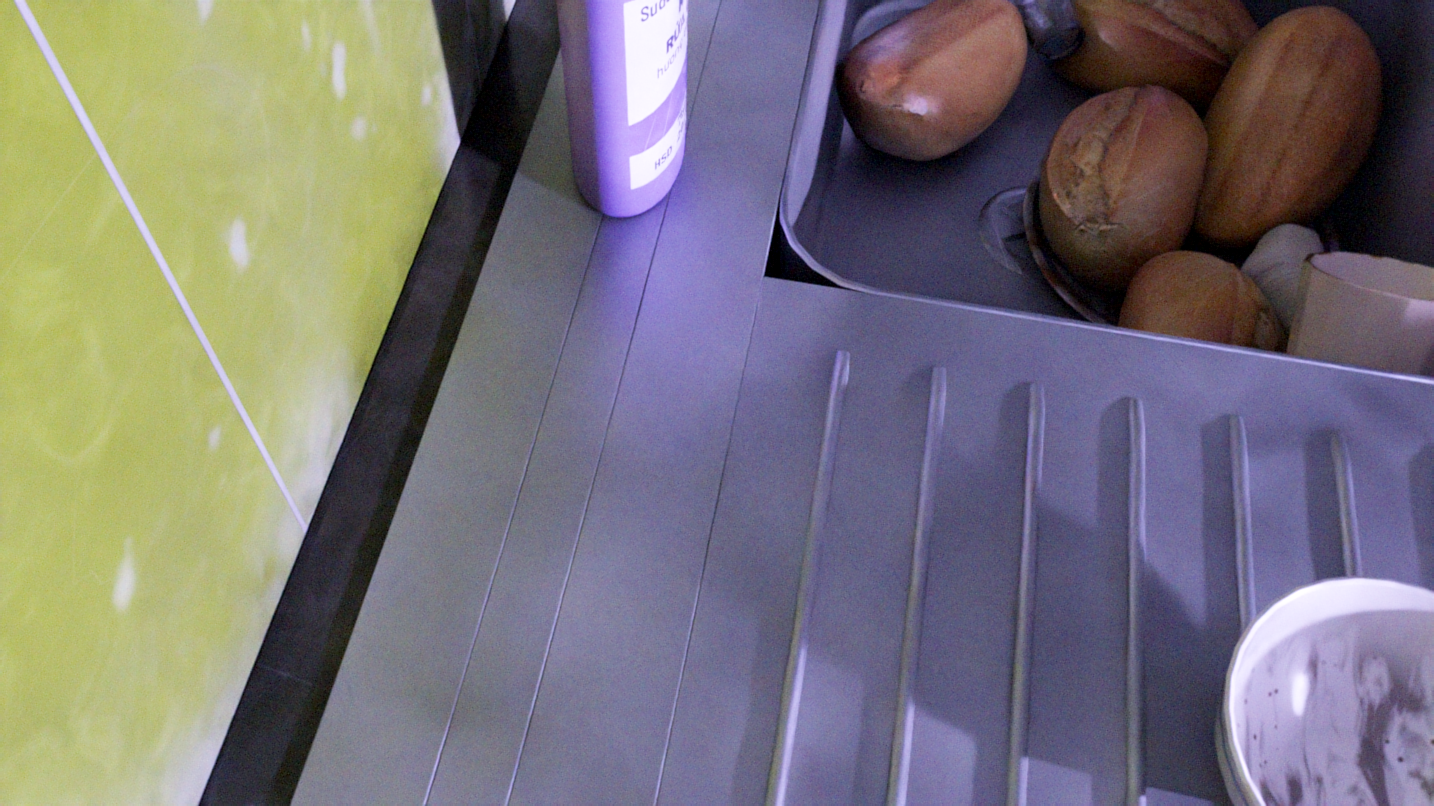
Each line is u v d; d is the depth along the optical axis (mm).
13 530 316
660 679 476
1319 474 532
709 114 632
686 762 460
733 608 492
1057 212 777
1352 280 689
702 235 591
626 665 479
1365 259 686
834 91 842
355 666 476
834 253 830
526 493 516
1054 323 570
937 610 494
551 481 520
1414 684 455
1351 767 455
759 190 607
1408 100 769
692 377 549
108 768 383
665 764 460
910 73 799
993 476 527
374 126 507
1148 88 791
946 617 493
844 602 495
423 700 470
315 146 455
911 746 466
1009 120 899
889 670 481
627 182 571
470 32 609
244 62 393
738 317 567
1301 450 538
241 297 417
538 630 485
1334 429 544
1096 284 780
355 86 481
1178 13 851
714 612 491
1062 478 527
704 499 517
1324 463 535
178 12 351
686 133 625
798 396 545
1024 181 869
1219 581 505
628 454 528
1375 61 762
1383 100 801
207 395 405
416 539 504
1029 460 527
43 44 296
